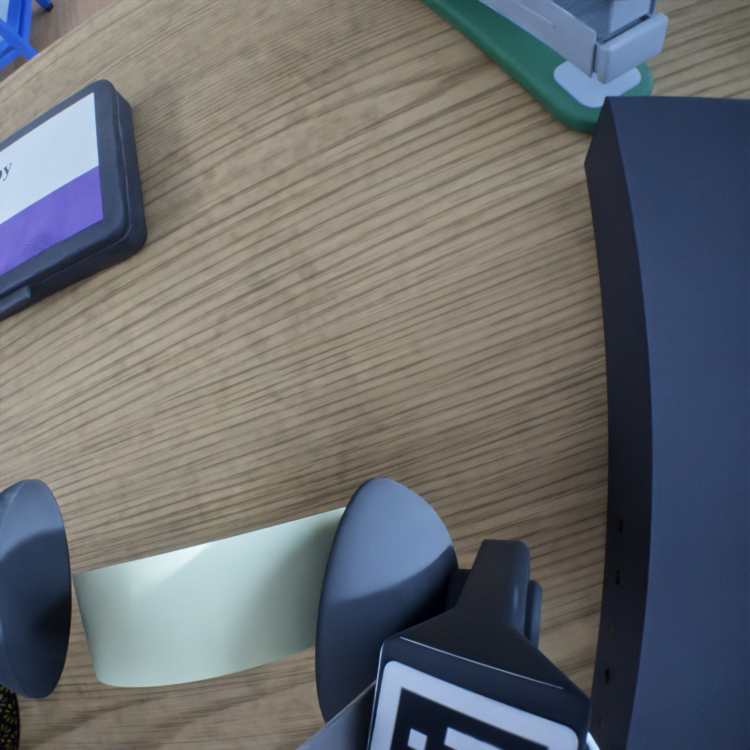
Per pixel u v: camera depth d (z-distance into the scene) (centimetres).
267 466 12.6
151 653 6.9
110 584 7.3
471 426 11.0
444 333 11.5
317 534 7.9
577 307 10.5
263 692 11.7
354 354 12.2
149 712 12.6
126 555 13.6
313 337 12.6
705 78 9.9
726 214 7.1
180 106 15.4
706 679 6.3
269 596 7.1
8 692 14.0
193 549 7.1
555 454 10.3
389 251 12.3
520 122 11.5
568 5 9.1
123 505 13.8
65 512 14.5
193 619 6.9
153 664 6.8
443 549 6.7
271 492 12.4
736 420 6.7
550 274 10.9
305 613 7.2
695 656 6.4
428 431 11.4
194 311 13.9
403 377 11.7
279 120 14.0
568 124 10.7
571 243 10.8
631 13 7.8
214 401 13.3
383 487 7.1
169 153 15.2
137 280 14.8
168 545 13.2
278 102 14.1
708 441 6.9
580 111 10.3
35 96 18.5
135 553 13.5
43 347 15.8
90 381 14.9
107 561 13.8
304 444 12.3
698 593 6.6
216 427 13.2
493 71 12.0
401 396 11.7
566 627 9.6
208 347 13.6
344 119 13.3
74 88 17.6
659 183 7.6
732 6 9.7
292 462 12.3
